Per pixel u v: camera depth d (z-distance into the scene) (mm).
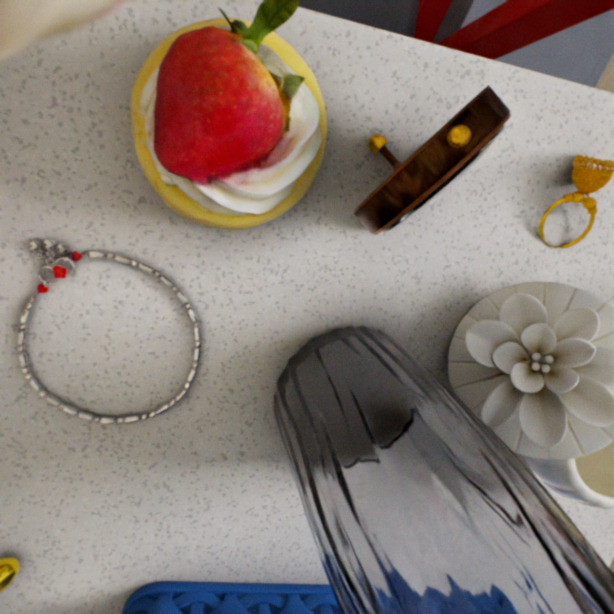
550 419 202
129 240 206
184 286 216
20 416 216
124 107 192
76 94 187
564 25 387
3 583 223
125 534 243
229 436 240
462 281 243
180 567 254
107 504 236
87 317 210
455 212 233
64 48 182
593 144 238
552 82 225
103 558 244
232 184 159
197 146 144
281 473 252
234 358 229
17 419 216
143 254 208
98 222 201
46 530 233
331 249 225
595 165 241
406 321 243
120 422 223
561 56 735
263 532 259
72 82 186
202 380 229
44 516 231
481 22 477
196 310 220
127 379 222
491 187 233
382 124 214
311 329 234
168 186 167
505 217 239
